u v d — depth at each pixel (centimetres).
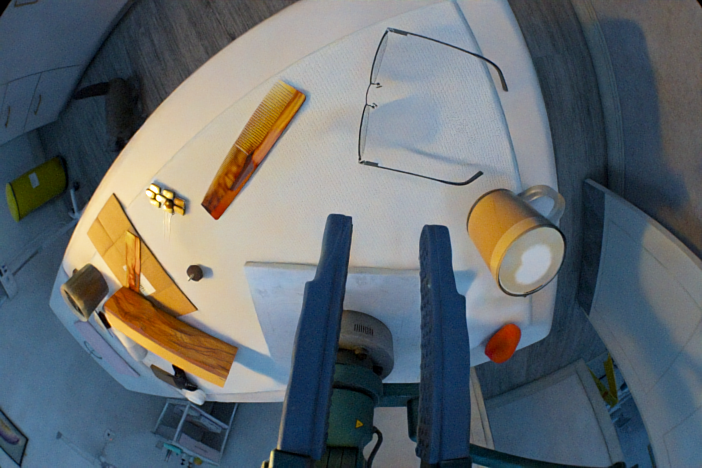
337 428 23.1
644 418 45.7
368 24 18.6
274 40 19.5
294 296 33.8
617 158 74.1
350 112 23.3
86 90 48.1
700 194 26.2
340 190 27.6
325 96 22.6
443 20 17.7
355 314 33.8
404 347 38.4
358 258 32.0
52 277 90.6
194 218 30.2
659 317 47.0
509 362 163.1
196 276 33.8
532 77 19.4
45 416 41.9
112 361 64.0
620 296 77.6
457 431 6.4
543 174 24.7
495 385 182.3
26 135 64.4
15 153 55.6
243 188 27.9
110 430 87.8
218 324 41.1
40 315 72.1
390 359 33.0
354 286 32.3
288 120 23.6
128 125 74.7
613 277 82.4
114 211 29.7
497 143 23.6
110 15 43.6
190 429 154.5
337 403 25.1
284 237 31.0
